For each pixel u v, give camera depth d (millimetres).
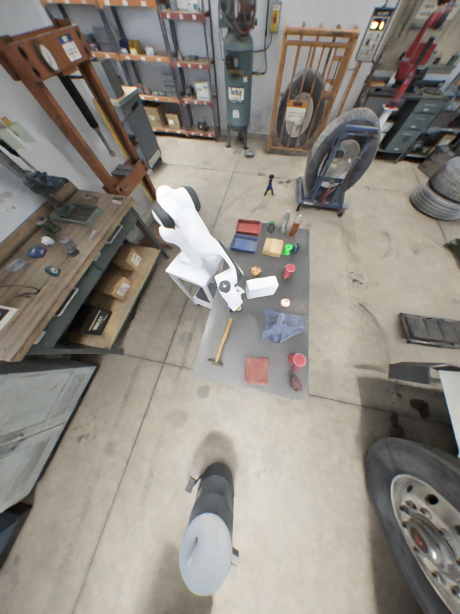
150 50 2653
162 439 1411
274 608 1050
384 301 1991
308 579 1100
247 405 1522
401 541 997
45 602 1054
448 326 1737
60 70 986
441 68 2500
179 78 3119
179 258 1178
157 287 2052
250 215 2630
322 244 2376
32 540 1165
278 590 1080
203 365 879
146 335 1794
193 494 1269
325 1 2217
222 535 864
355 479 1312
